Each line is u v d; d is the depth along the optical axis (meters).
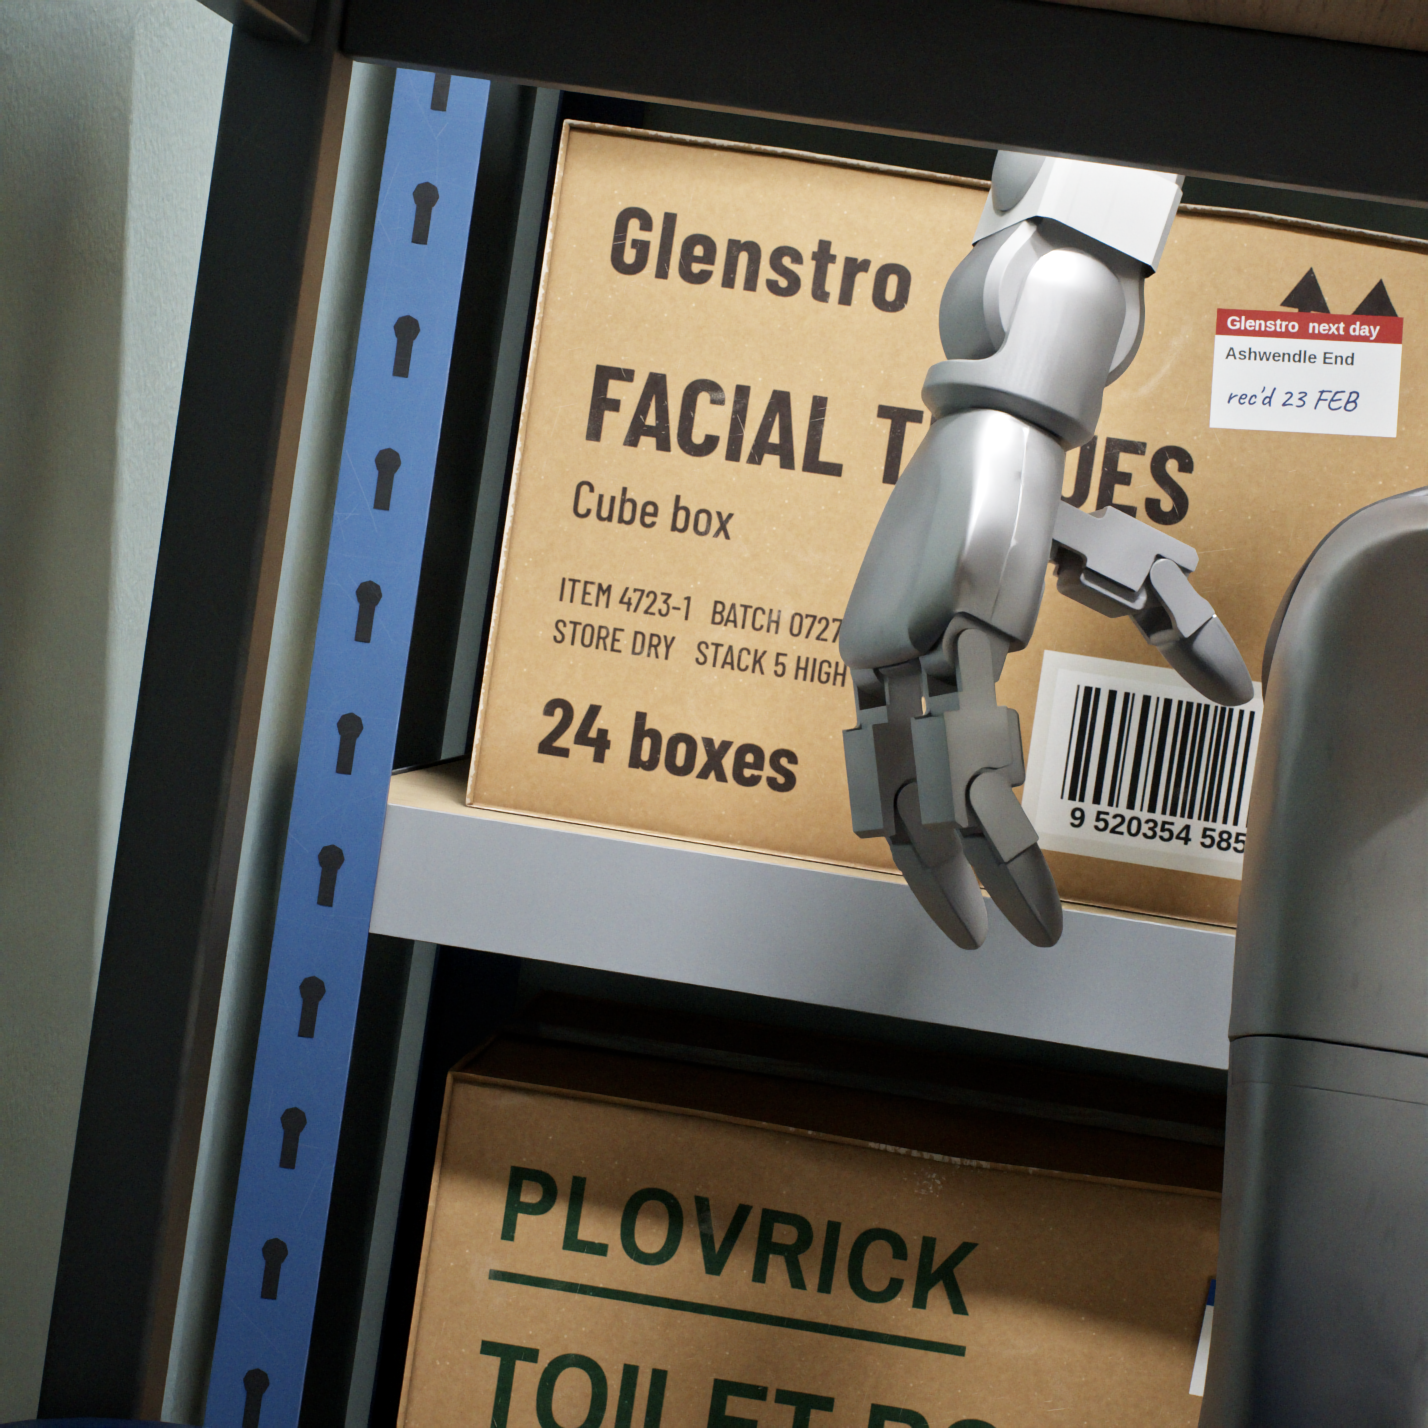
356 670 1.426
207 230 1.059
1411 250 1.433
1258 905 1.109
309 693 1.428
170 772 1.063
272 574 1.076
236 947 1.464
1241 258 1.439
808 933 1.413
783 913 1.413
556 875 1.422
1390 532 1.114
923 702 1.457
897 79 1.044
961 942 1.229
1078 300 1.195
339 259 1.463
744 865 1.414
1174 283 1.443
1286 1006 1.091
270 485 1.059
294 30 1.033
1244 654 1.441
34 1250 1.236
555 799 1.480
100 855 1.245
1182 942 1.398
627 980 1.839
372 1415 1.803
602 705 1.476
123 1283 1.068
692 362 1.468
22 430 1.090
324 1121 1.431
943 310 1.228
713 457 1.467
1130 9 1.032
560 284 1.476
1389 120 1.030
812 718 1.464
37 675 1.142
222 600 1.060
